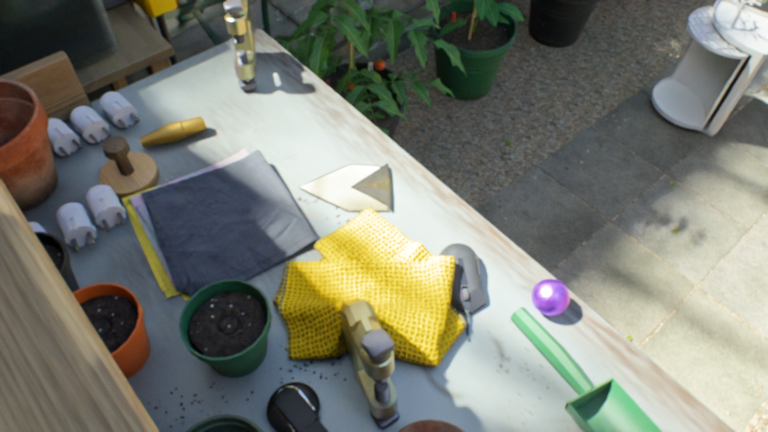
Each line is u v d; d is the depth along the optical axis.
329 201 0.794
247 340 0.602
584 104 2.174
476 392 0.644
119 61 1.032
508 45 1.980
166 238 0.739
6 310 0.176
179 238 0.738
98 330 0.605
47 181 0.764
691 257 1.779
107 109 0.847
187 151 0.844
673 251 1.790
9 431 0.155
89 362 0.167
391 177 0.826
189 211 0.763
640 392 0.650
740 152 2.049
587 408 0.636
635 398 0.646
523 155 2.012
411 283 0.698
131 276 0.719
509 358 0.669
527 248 1.780
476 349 0.674
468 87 2.104
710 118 2.118
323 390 0.641
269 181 0.794
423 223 0.779
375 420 0.613
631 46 2.389
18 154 0.684
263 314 0.620
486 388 0.647
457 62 1.600
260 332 0.608
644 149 2.043
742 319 1.658
